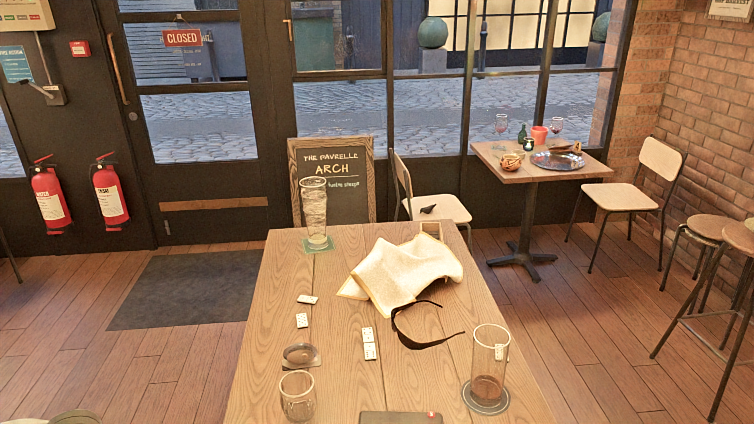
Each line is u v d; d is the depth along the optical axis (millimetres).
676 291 2863
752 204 2597
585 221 3673
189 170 3223
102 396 2220
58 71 2862
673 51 3133
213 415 2111
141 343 2540
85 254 3386
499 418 867
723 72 2742
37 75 2860
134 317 2730
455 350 1026
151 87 2971
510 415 872
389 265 1196
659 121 3309
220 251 3383
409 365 989
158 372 2350
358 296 1205
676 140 3153
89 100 2949
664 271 2818
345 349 1036
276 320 1128
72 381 2307
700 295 2824
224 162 3227
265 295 1218
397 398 913
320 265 1341
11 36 2758
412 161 3312
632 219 3681
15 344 2553
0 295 2958
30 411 2150
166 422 2082
